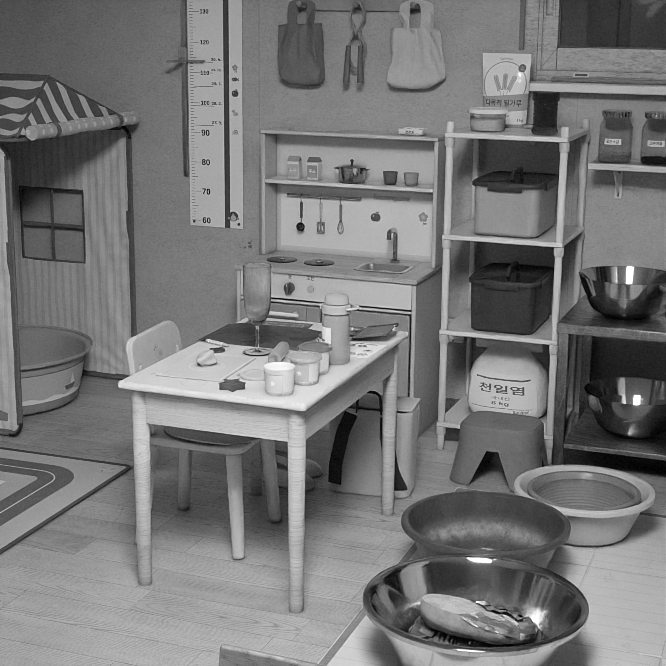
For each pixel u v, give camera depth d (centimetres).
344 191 440.6
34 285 491.8
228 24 444.4
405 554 334.3
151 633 291.8
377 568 326.6
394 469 358.1
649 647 287.1
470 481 386.8
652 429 388.2
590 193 414.2
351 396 321.0
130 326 480.6
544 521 327.7
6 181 402.1
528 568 291.1
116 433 426.5
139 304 480.9
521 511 333.3
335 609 304.3
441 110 425.3
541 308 407.0
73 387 455.8
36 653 282.4
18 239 489.7
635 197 409.6
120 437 422.6
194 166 460.4
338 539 344.0
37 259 488.0
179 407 301.8
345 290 416.5
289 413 291.2
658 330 372.6
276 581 318.7
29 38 473.0
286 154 445.1
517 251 426.6
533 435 378.1
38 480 382.5
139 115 464.1
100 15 461.0
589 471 360.9
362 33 429.0
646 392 409.6
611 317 385.5
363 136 423.2
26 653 282.3
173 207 467.3
